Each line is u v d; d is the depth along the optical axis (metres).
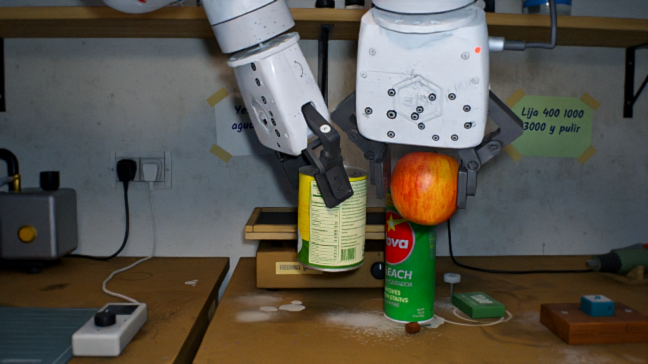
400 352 0.620
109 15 0.869
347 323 0.714
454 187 0.490
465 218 1.120
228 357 0.602
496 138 0.442
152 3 0.452
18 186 0.949
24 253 0.933
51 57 1.053
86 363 0.578
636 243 1.096
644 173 1.131
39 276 0.925
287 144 0.537
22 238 0.927
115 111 1.068
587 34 0.964
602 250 1.141
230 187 1.092
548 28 0.919
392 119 0.435
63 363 0.567
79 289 0.853
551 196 1.125
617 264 0.910
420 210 0.490
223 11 0.497
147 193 1.085
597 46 1.091
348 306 0.787
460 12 0.390
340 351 0.622
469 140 0.425
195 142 1.081
